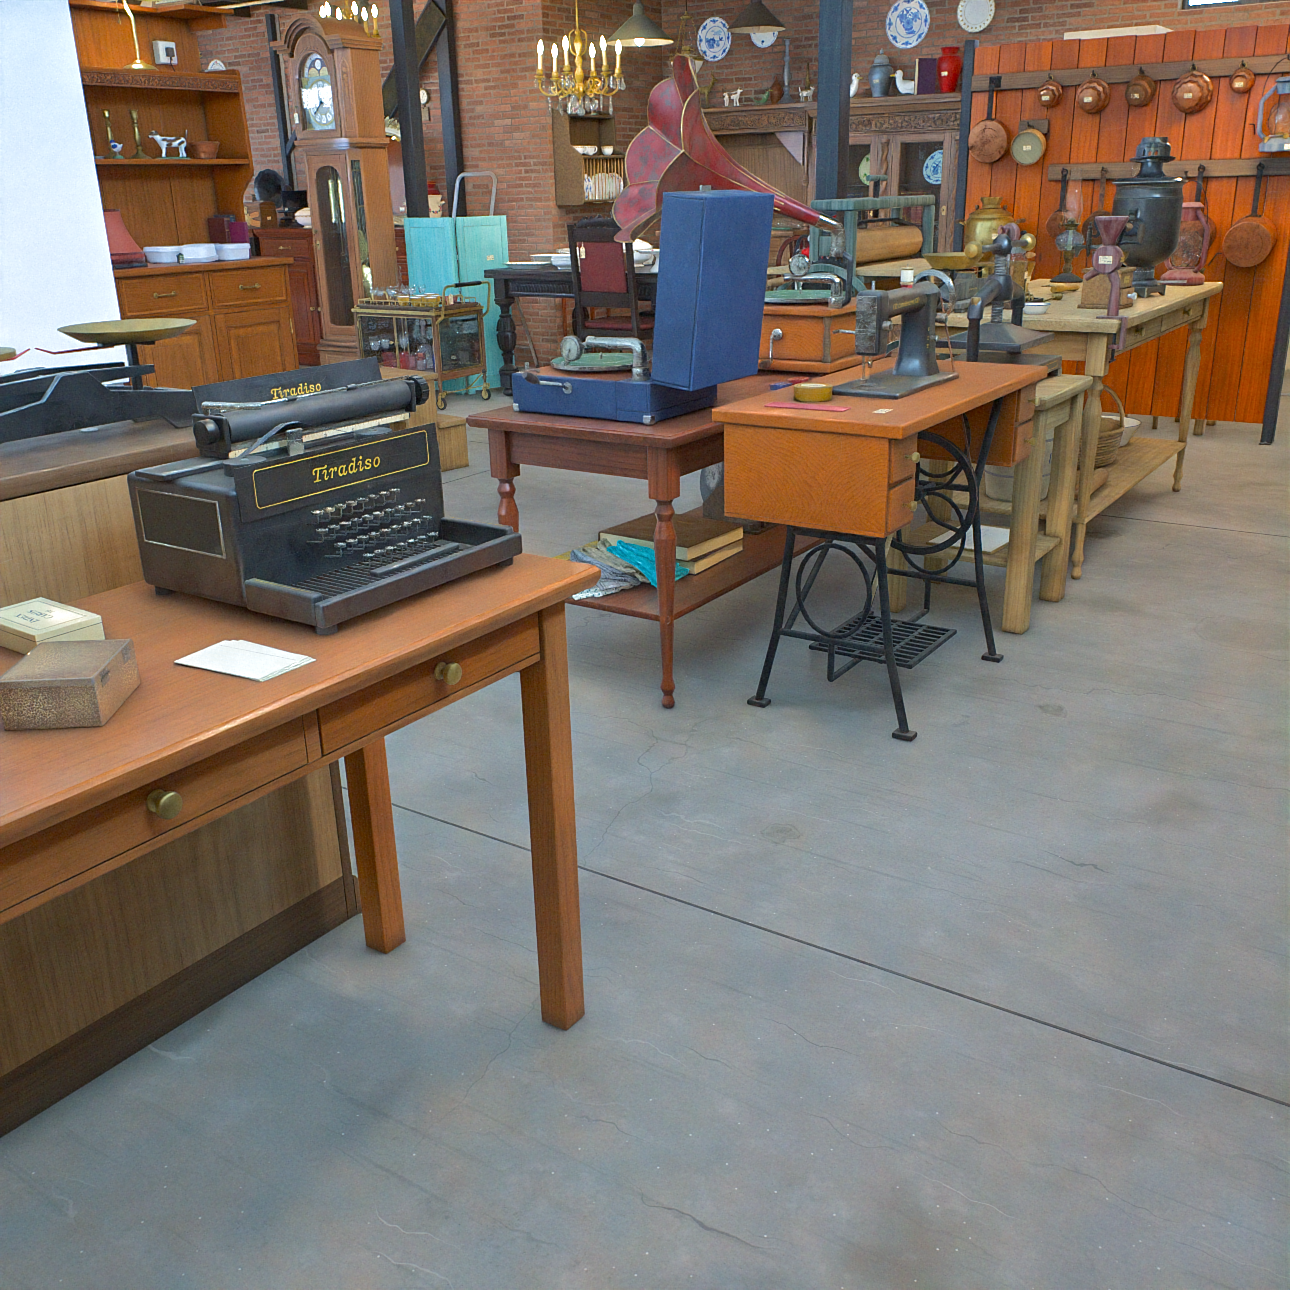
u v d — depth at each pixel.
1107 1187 1.585
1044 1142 1.662
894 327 8.306
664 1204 1.576
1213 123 5.562
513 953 2.100
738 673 3.271
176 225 5.837
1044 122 5.930
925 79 7.850
